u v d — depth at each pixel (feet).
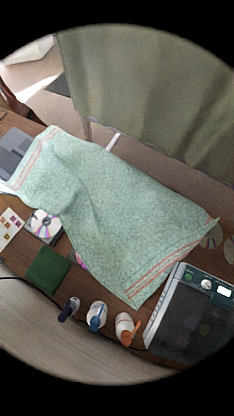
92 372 0.986
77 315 1.634
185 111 1.445
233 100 1.112
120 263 1.772
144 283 1.690
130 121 1.963
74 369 0.932
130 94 1.616
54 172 2.095
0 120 2.454
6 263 1.803
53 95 5.976
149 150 5.088
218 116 1.328
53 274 1.739
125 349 1.589
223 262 1.773
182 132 1.653
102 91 1.743
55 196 2.030
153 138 2.073
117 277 1.729
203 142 1.649
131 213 1.955
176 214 1.875
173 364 1.443
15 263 1.803
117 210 1.970
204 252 1.815
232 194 4.599
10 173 2.115
